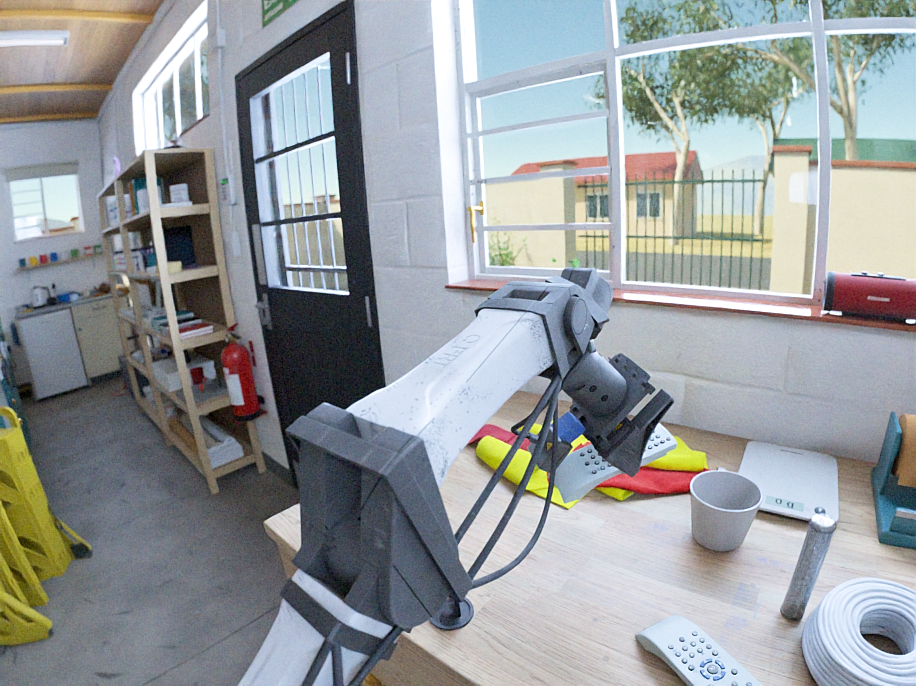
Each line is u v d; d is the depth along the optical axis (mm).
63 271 4103
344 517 276
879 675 267
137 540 1833
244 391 2153
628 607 481
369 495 238
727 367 843
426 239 1278
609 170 997
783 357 770
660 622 440
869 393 672
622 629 451
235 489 2311
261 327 2106
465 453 875
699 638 396
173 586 1572
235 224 2071
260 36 1621
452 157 1222
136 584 1553
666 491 687
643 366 960
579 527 637
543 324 365
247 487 2333
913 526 452
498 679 405
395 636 243
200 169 2204
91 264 4344
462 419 302
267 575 1683
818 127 706
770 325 775
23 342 3437
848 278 675
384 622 246
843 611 350
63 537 1622
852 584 382
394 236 1362
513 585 537
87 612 1354
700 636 398
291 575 692
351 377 1703
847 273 691
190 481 2377
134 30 2458
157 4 2216
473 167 1260
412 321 1397
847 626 333
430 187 1225
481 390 318
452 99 1192
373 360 1573
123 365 3507
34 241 3809
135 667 1161
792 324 749
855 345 676
